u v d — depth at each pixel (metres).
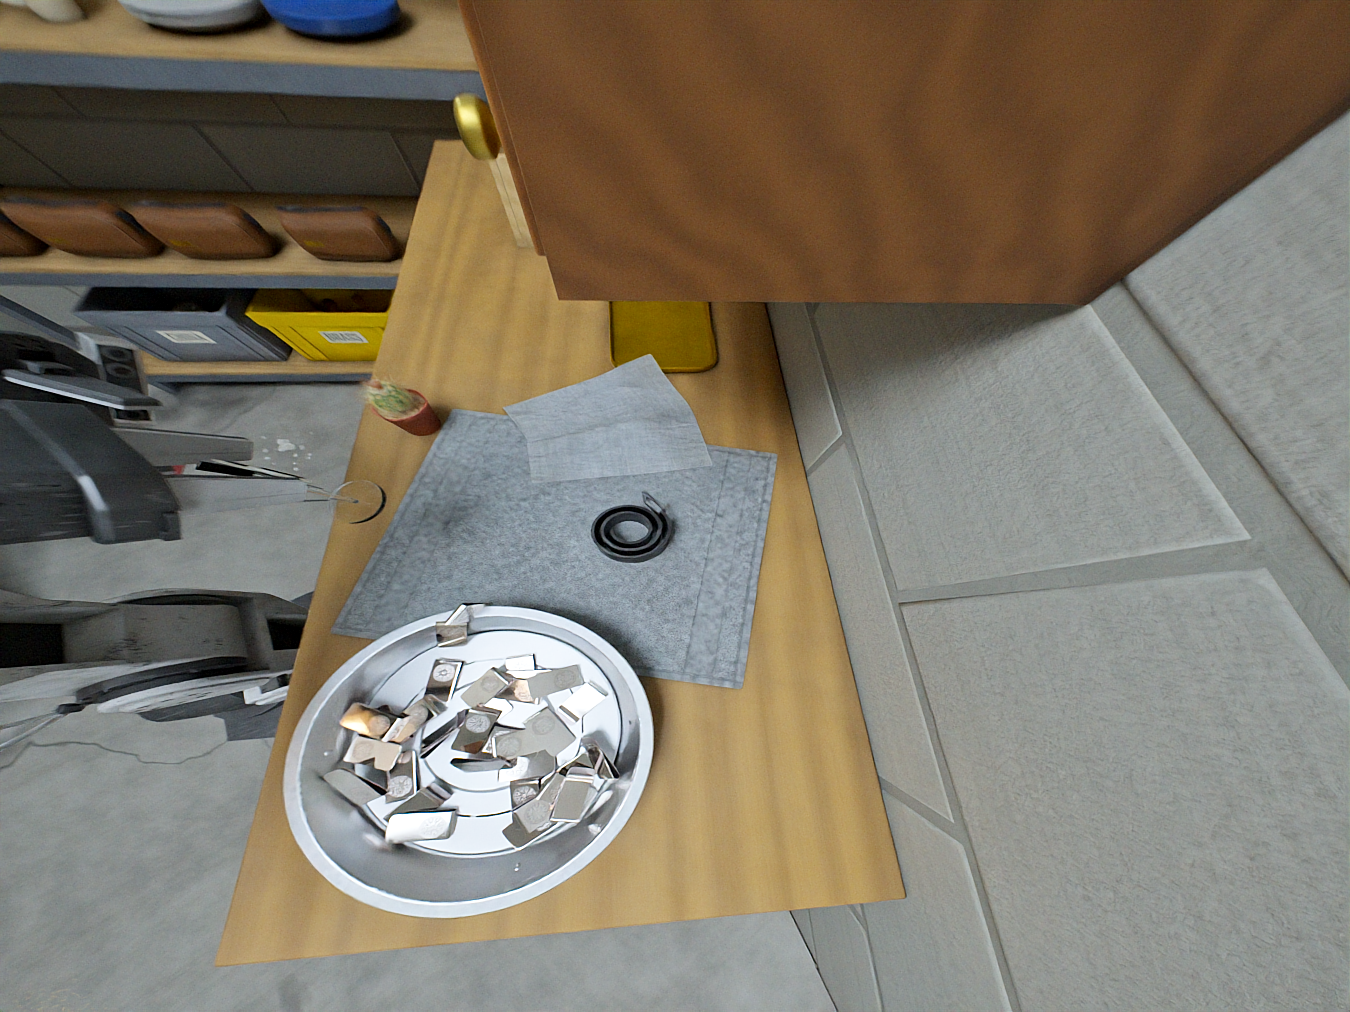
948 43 0.097
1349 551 0.120
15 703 1.029
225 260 0.978
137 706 0.483
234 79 0.640
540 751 0.356
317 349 1.298
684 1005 0.875
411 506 0.457
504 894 0.298
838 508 0.437
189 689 0.510
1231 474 0.144
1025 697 0.227
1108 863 0.190
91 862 0.917
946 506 0.280
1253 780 0.142
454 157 0.730
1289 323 0.128
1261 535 0.138
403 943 0.317
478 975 0.877
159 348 1.258
